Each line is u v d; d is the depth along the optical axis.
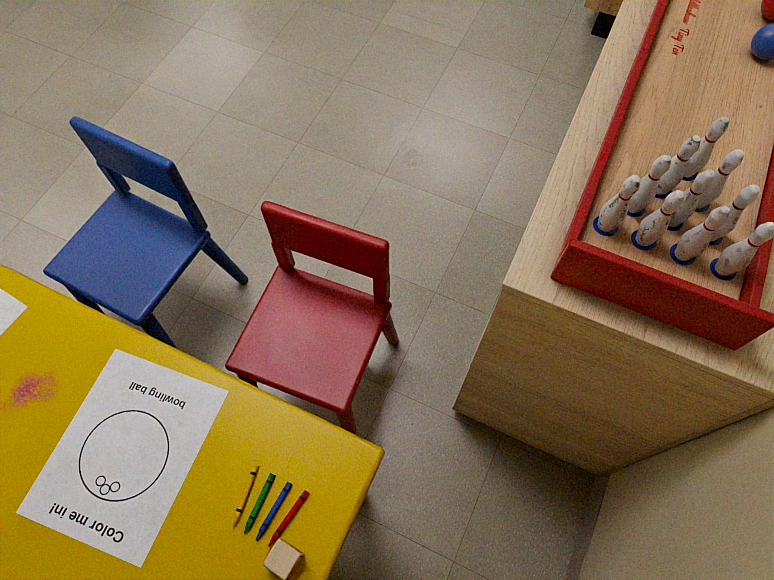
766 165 0.834
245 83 1.926
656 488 0.996
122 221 1.333
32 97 1.901
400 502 1.344
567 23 2.048
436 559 1.291
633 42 0.967
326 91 1.909
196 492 0.862
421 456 1.390
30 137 1.827
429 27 2.041
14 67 1.962
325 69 1.953
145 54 1.987
